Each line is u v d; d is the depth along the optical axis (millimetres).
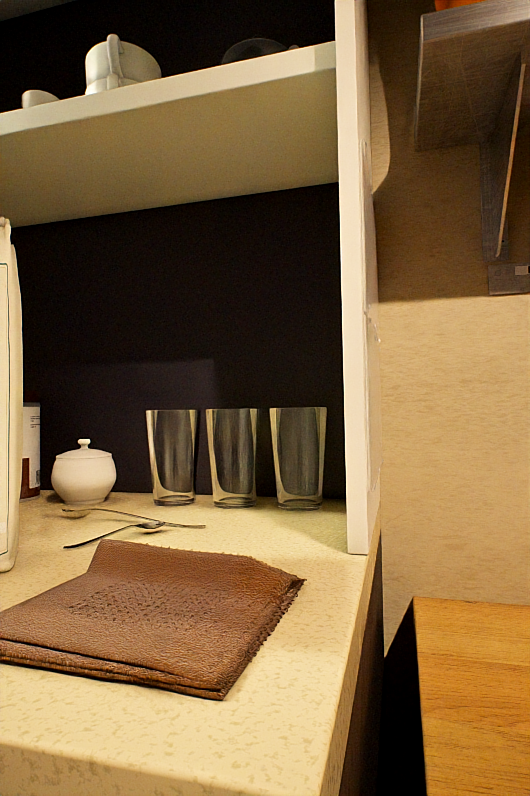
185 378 784
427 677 476
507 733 392
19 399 426
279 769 177
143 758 184
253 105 541
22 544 493
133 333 811
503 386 664
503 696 442
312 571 395
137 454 803
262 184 730
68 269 848
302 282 738
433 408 687
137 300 811
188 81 526
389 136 714
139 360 807
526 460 654
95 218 837
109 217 830
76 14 859
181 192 751
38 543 496
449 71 533
